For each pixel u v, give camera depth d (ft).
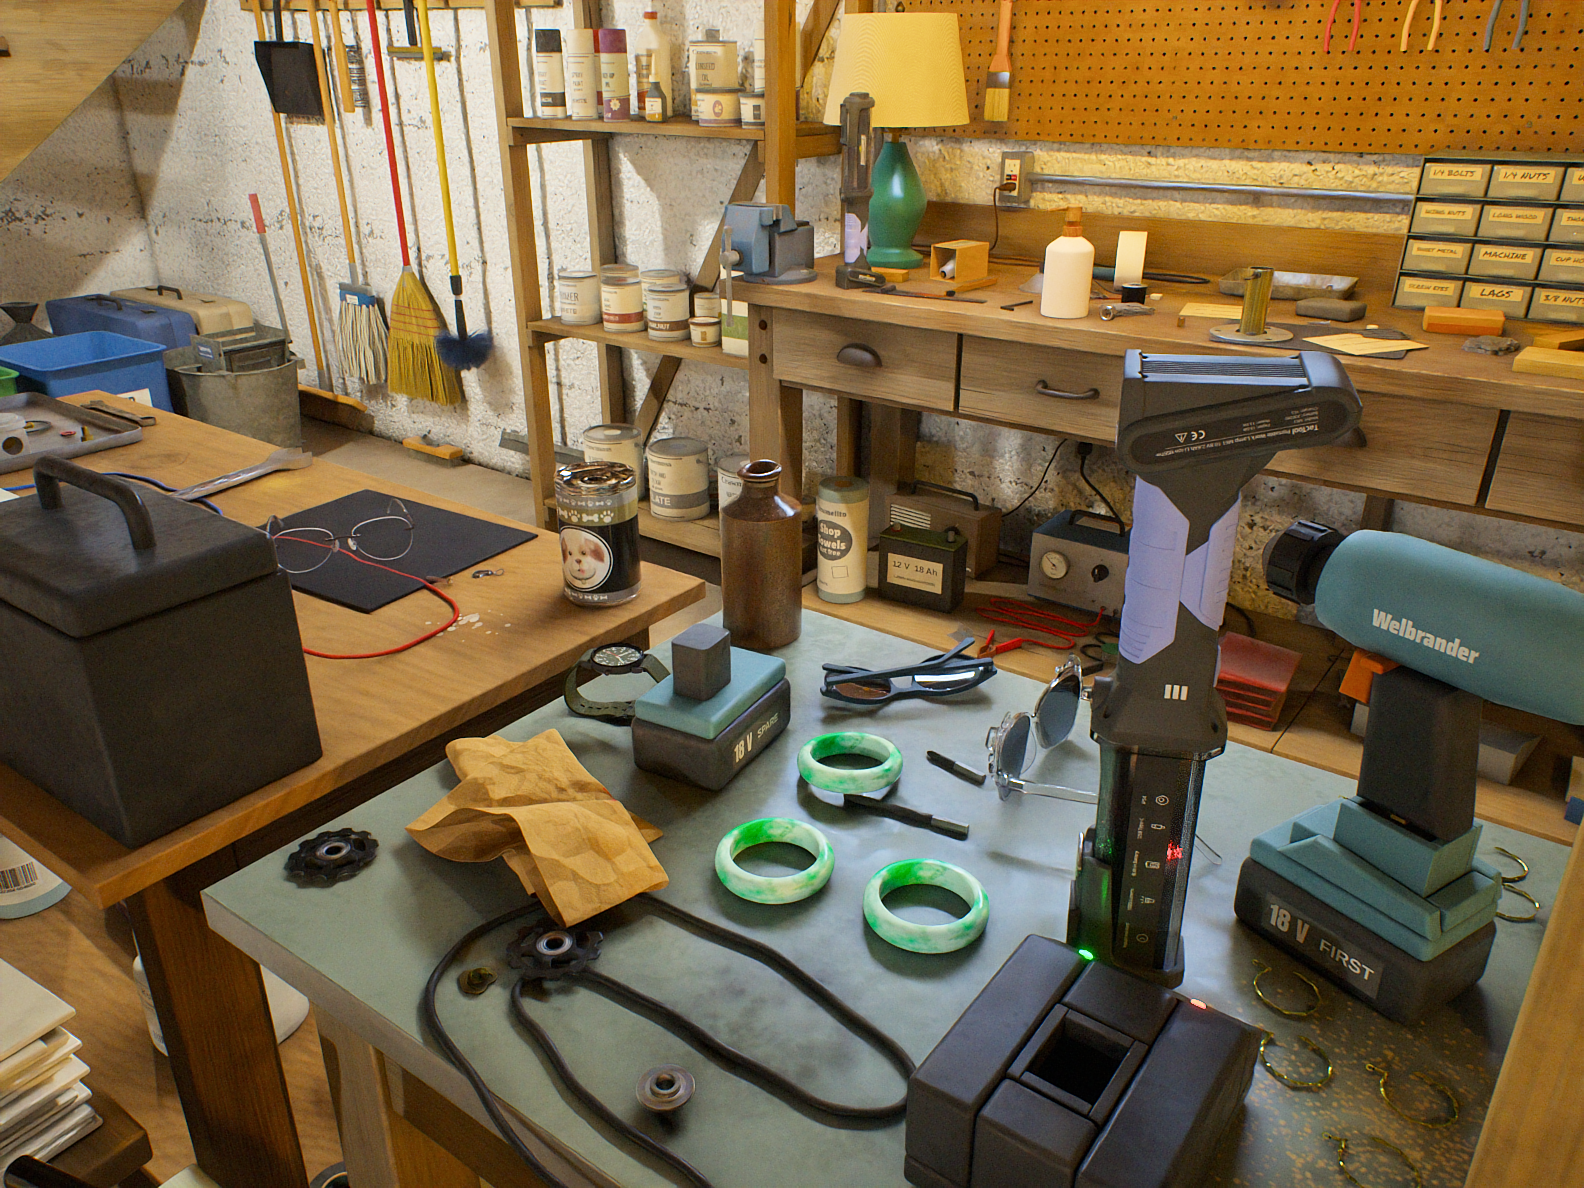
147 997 4.664
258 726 2.701
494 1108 1.913
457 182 12.384
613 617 3.570
